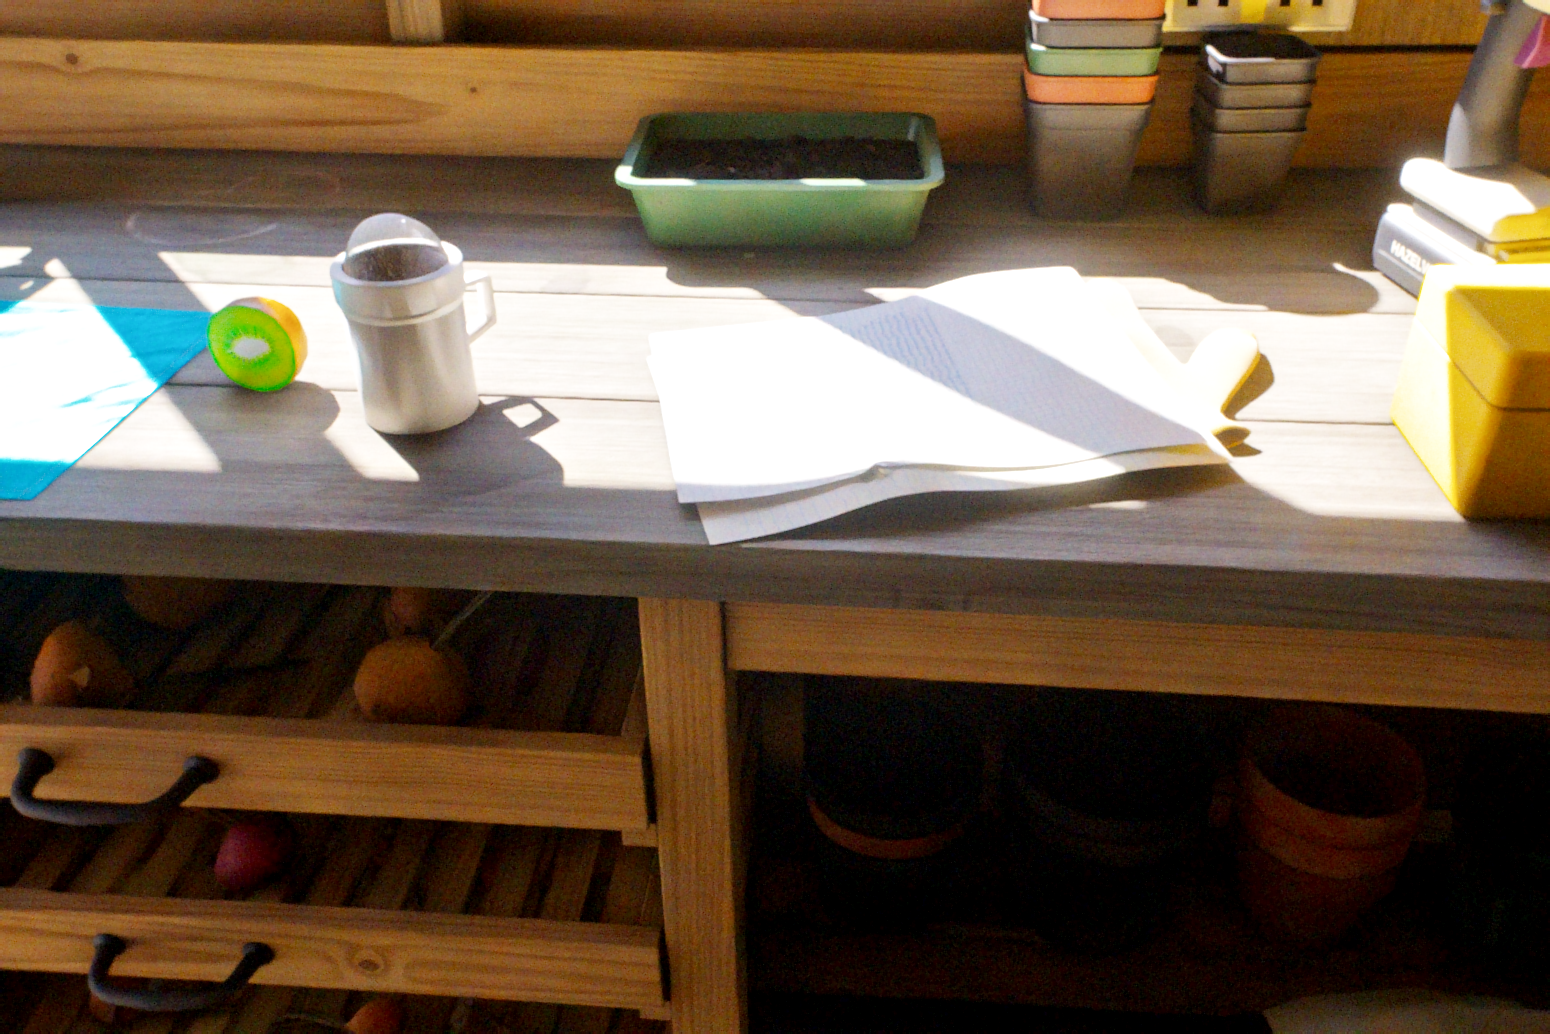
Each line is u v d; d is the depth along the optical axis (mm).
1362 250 971
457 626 844
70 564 713
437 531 683
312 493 715
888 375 815
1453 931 1358
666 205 967
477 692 902
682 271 961
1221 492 703
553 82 1141
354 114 1173
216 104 1181
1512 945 1289
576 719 1119
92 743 812
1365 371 814
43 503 711
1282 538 667
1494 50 835
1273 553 656
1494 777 1325
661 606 727
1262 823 1253
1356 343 846
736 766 826
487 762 790
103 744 812
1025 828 1270
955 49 1108
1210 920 1371
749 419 774
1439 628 652
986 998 1296
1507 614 644
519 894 964
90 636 863
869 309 883
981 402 778
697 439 754
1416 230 897
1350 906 1253
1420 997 1089
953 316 852
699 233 982
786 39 1190
